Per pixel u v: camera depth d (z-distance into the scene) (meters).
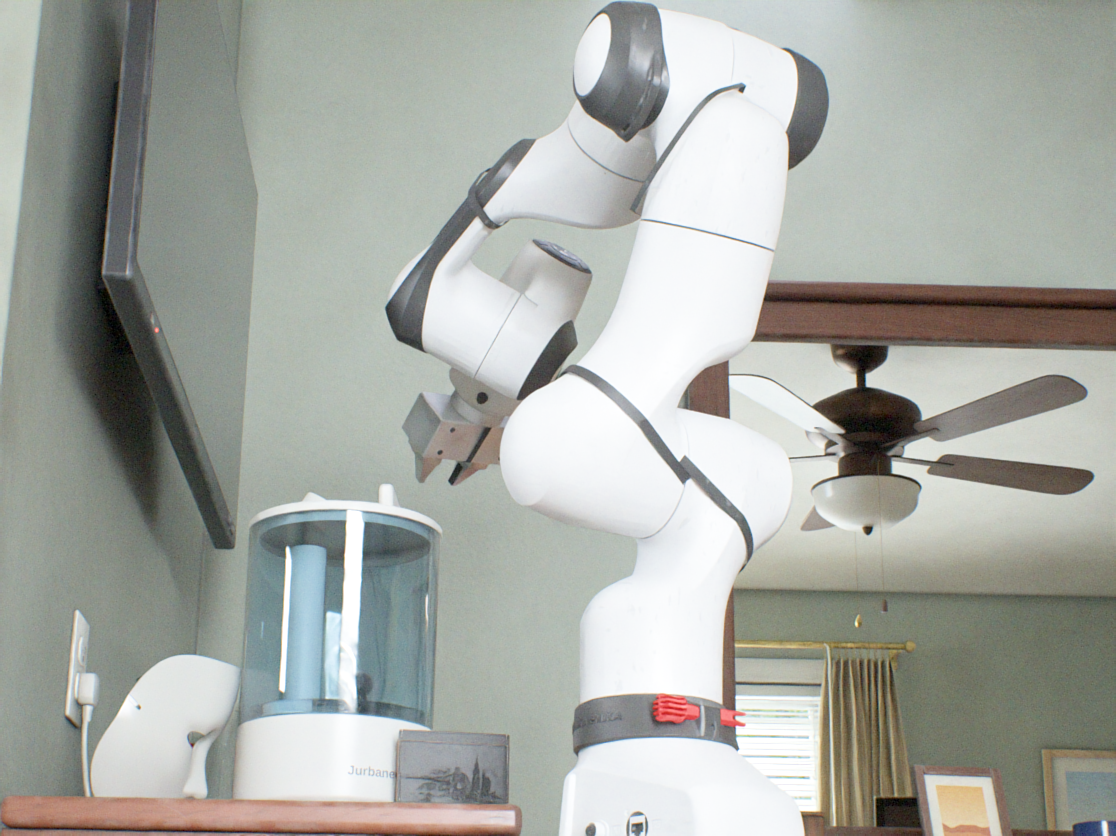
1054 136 3.477
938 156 3.455
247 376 3.273
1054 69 3.521
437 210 3.385
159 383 2.106
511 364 1.935
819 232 3.398
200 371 2.316
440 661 3.128
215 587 3.154
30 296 1.905
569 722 3.104
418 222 3.376
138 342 1.998
